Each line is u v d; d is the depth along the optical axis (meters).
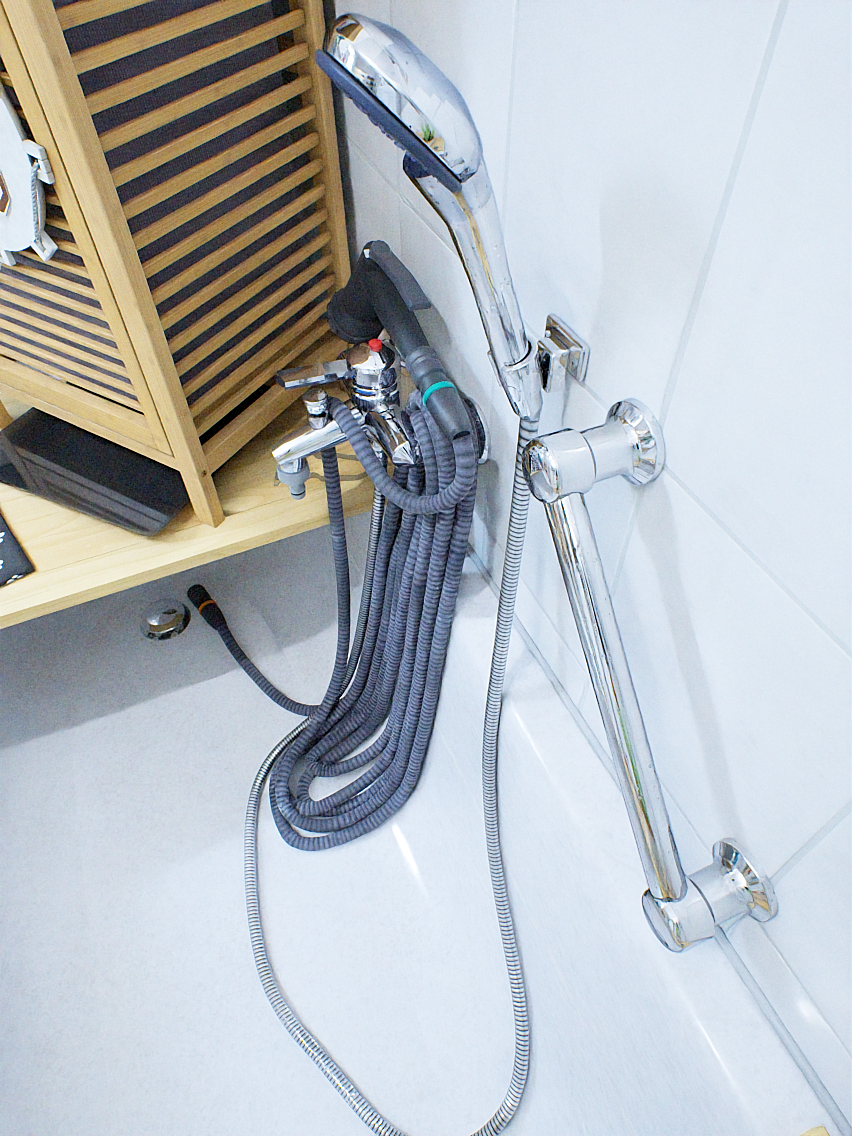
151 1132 0.772
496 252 0.406
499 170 0.509
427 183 0.364
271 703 1.094
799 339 0.321
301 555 1.213
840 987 0.448
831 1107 0.495
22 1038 0.806
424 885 0.907
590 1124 0.688
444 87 0.319
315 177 0.785
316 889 0.921
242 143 0.668
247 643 1.166
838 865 0.411
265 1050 0.815
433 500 0.654
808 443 0.334
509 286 0.429
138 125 0.572
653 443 0.430
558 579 0.633
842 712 0.369
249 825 0.960
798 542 0.359
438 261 0.655
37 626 1.168
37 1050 0.805
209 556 0.811
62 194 0.576
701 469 0.408
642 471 0.445
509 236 0.524
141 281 0.615
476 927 0.846
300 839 0.945
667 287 0.388
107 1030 0.830
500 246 0.407
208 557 0.812
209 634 1.179
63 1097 0.785
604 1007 0.637
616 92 0.379
